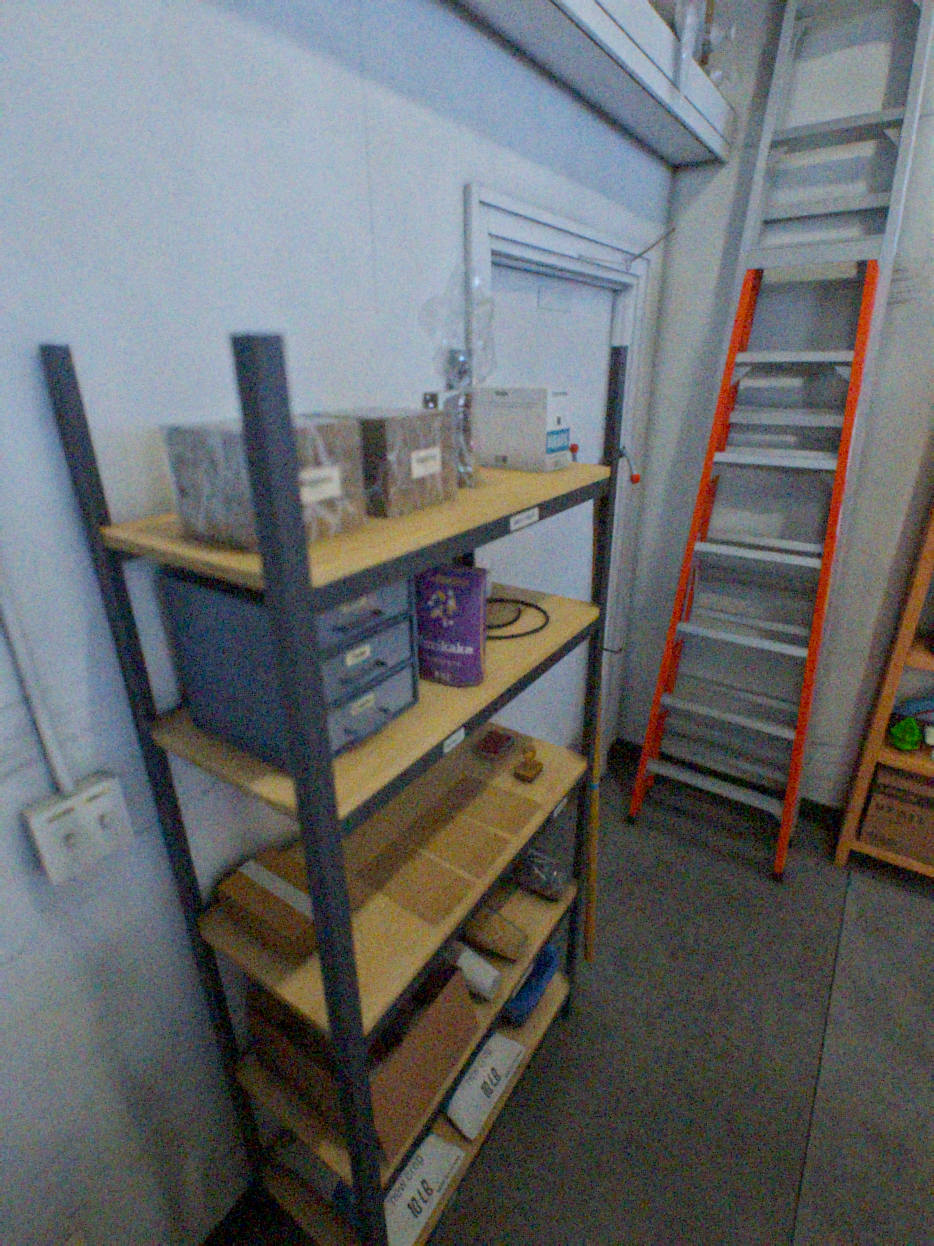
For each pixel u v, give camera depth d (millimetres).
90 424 790
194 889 1068
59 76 686
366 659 933
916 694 2247
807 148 1854
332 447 728
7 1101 887
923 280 1871
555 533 2133
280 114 911
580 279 1834
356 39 990
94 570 832
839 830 2528
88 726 870
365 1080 928
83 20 693
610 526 1273
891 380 1994
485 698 992
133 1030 1043
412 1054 1126
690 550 2177
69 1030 945
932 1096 1637
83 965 941
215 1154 1278
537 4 1153
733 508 2395
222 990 1174
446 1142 1406
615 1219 1410
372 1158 1000
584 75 1444
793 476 2243
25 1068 899
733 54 1949
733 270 2140
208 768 834
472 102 1243
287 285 983
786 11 1740
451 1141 1437
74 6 684
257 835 1185
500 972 1420
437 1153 1372
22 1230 950
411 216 1172
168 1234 1214
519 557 1955
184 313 858
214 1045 1209
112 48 722
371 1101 957
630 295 2091
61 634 815
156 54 761
